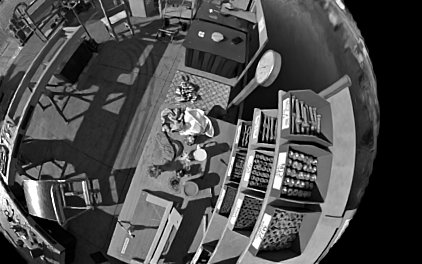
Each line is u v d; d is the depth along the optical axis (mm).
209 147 924
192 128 904
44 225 1075
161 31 2259
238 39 1431
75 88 1960
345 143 191
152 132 963
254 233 262
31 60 2462
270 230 240
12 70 2460
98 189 1593
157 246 696
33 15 1686
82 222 1422
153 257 633
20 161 1547
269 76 743
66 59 1659
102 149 1766
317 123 307
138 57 2244
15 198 1011
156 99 1985
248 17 1252
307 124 296
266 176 438
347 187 127
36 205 925
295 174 279
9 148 1011
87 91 2059
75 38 1599
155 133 961
